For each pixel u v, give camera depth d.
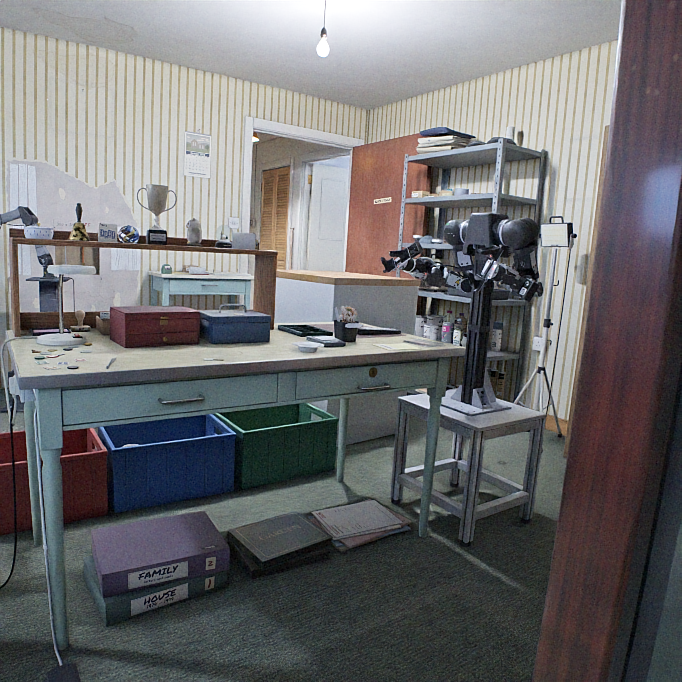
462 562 1.912
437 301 4.322
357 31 3.200
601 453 0.188
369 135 4.980
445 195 3.685
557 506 2.402
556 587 0.205
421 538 2.066
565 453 3.026
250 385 1.542
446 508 2.083
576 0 2.608
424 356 1.844
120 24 3.250
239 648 1.427
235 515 2.158
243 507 2.229
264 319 1.785
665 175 0.166
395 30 3.150
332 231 6.294
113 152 3.837
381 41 3.332
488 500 2.430
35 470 1.784
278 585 1.718
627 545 0.181
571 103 3.291
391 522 2.102
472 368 2.175
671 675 1.392
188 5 2.951
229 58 3.791
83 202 3.785
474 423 1.978
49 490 1.281
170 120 4.017
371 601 1.665
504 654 1.458
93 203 3.823
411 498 2.409
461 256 2.215
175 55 3.775
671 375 0.174
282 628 1.518
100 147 3.783
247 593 1.666
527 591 1.755
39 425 1.242
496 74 3.752
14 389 1.416
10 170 3.500
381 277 3.179
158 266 4.159
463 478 2.664
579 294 3.319
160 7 2.989
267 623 1.534
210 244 2.056
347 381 1.733
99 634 1.437
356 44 3.406
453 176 4.143
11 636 1.396
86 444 2.323
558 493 2.543
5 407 3.254
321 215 6.176
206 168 4.229
